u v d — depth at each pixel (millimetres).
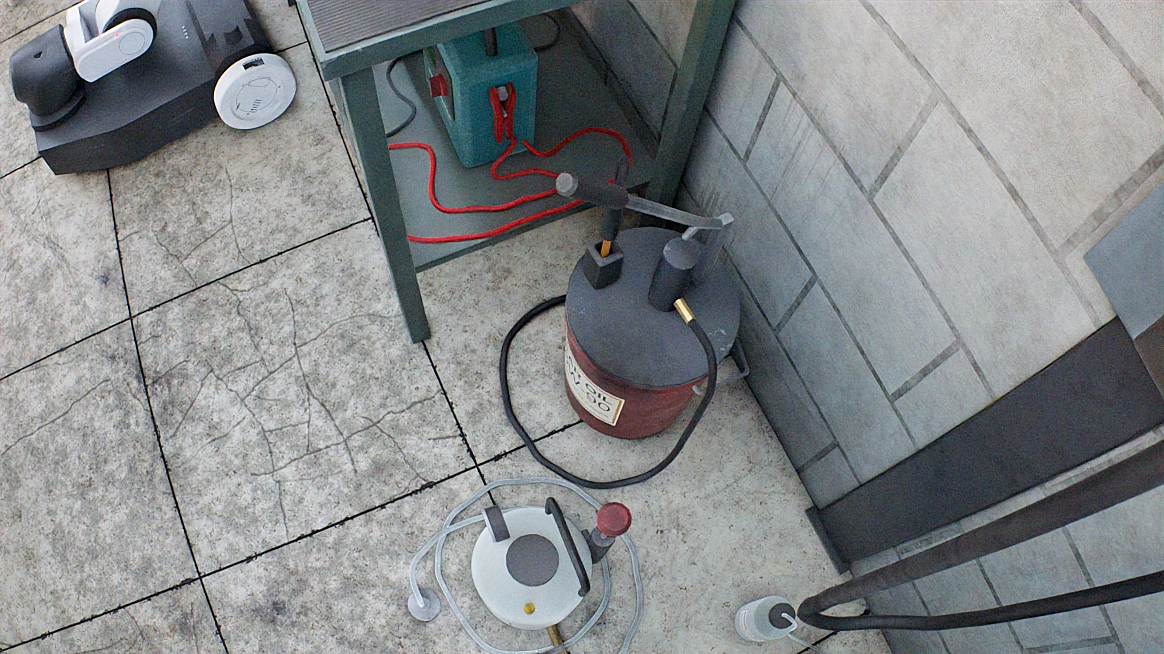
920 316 1001
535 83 1354
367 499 1448
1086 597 682
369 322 1597
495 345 1603
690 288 1296
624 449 1539
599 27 1606
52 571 1295
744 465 1547
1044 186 715
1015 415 866
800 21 989
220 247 1634
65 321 1521
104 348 1507
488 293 1649
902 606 1311
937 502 1089
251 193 1697
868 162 983
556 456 1521
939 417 1036
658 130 1547
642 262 1307
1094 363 716
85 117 1552
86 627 1261
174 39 1665
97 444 1420
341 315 1597
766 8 1047
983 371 914
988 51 713
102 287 1565
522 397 1564
